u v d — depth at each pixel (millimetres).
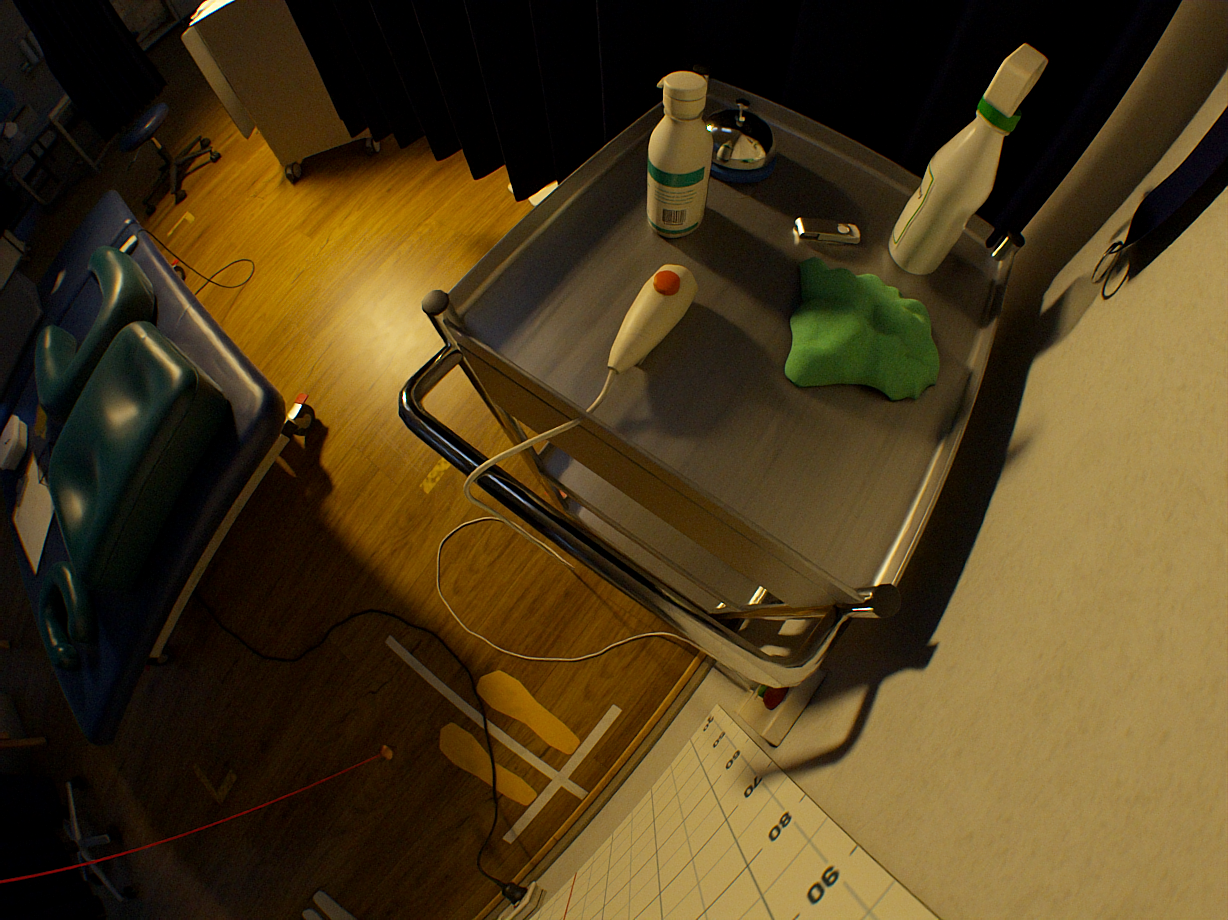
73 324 923
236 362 815
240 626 1113
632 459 360
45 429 809
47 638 576
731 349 382
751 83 522
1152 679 102
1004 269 387
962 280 400
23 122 2101
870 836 208
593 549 323
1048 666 171
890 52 394
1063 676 156
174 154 1922
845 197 432
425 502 1205
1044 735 145
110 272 766
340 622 1113
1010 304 482
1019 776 143
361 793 980
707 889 299
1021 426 335
